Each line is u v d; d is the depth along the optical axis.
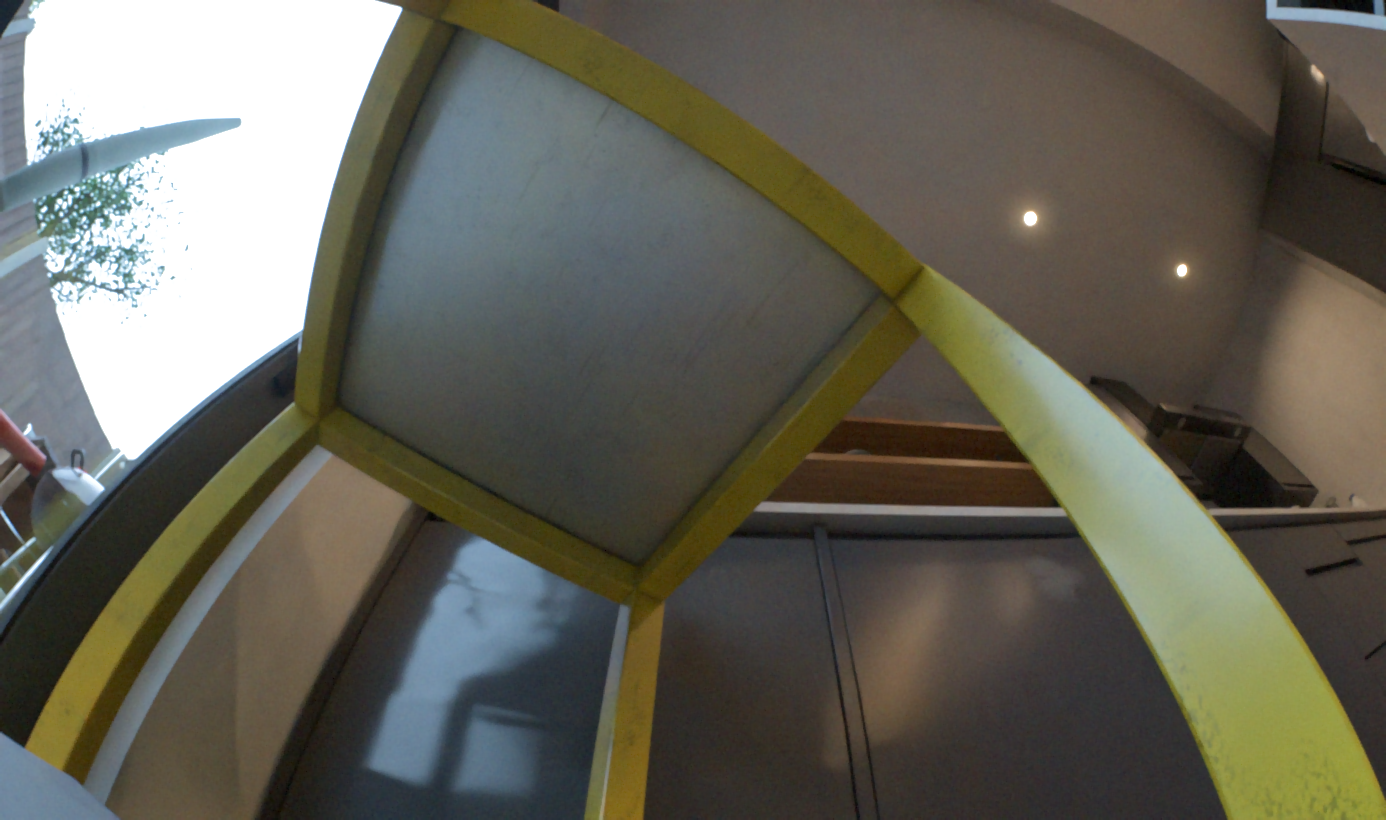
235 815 0.258
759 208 0.317
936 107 1.543
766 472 0.413
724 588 0.609
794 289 0.354
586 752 0.426
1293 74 0.698
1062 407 0.163
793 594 0.605
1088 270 1.902
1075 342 2.143
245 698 0.321
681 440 0.437
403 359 0.381
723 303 0.361
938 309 0.269
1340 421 1.210
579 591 0.592
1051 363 0.176
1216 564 0.089
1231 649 0.076
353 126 0.228
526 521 0.478
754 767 0.424
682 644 0.539
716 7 1.335
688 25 1.382
